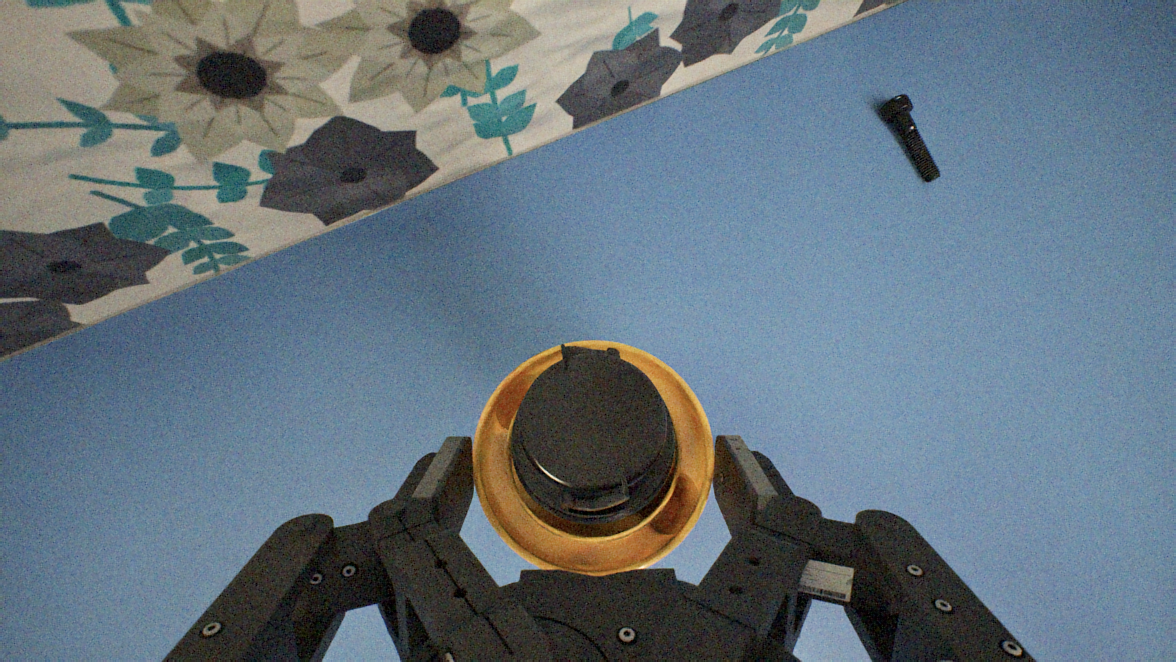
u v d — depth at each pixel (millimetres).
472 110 269
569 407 151
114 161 209
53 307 268
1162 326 292
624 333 292
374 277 300
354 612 256
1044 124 326
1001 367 287
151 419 280
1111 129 325
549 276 300
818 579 119
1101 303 296
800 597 122
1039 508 268
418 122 261
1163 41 342
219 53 189
